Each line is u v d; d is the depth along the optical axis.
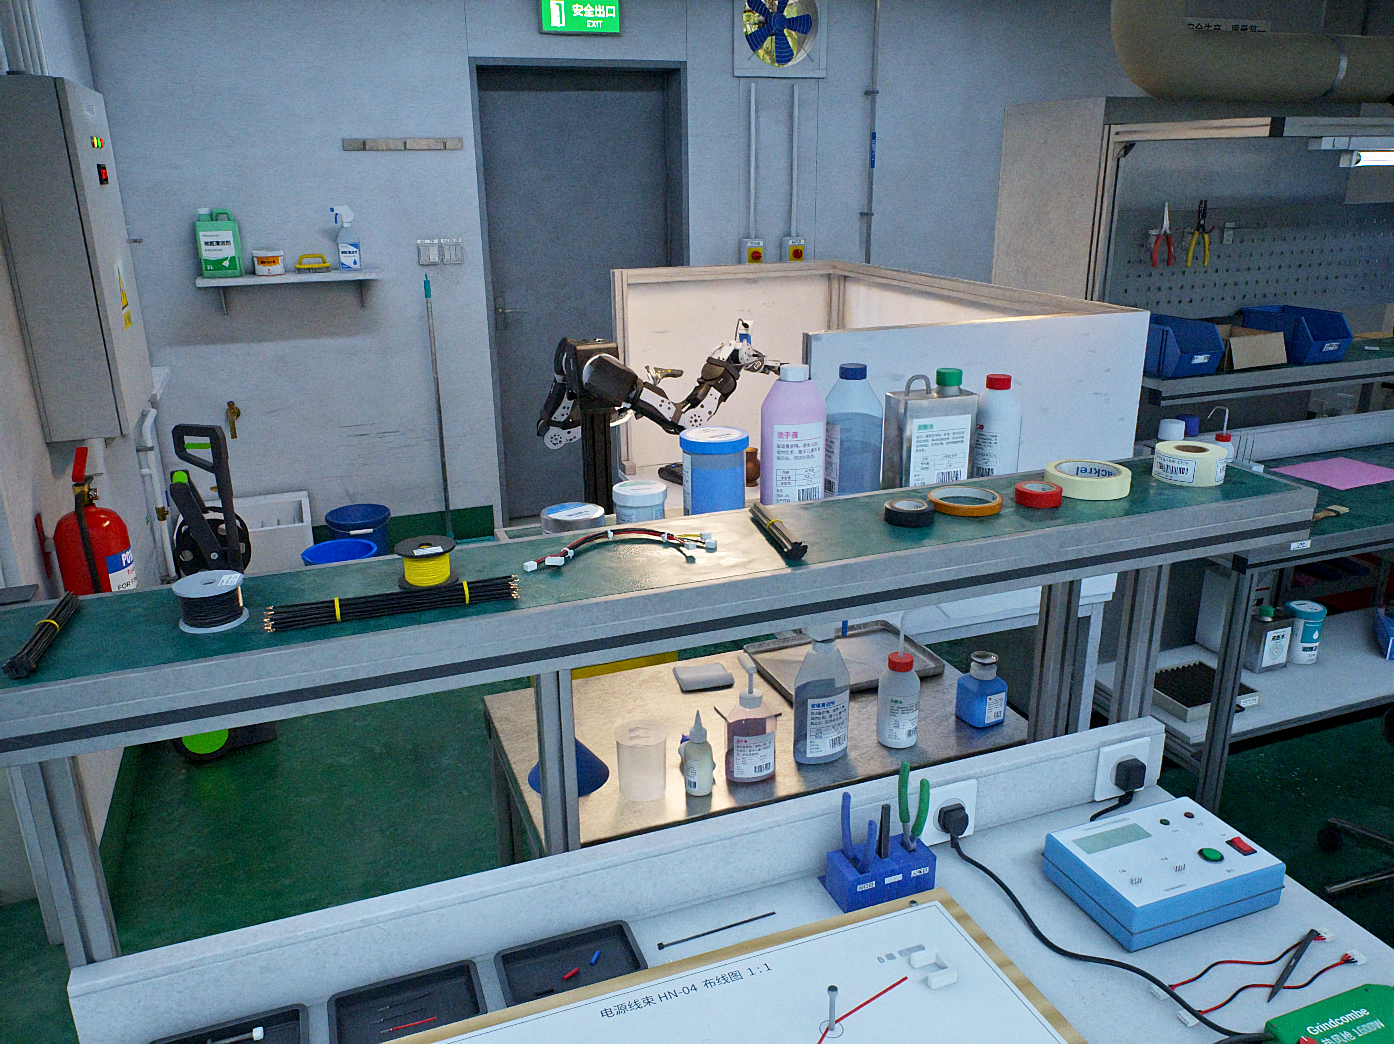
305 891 2.551
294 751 3.164
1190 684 2.919
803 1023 1.083
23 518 2.211
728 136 4.828
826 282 3.532
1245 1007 1.143
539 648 0.944
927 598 1.083
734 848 1.301
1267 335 2.731
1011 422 1.535
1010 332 2.138
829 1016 1.069
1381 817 2.778
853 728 1.677
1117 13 2.510
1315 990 1.165
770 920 1.284
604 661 0.971
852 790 1.370
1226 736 2.577
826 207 5.100
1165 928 1.222
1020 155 3.016
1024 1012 1.093
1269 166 2.934
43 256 2.371
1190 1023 1.118
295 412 4.516
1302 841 2.686
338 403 4.567
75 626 0.915
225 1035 1.109
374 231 4.415
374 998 1.160
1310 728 3.214
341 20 4.146
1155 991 1.159
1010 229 3.098
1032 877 1.355
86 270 2.408
